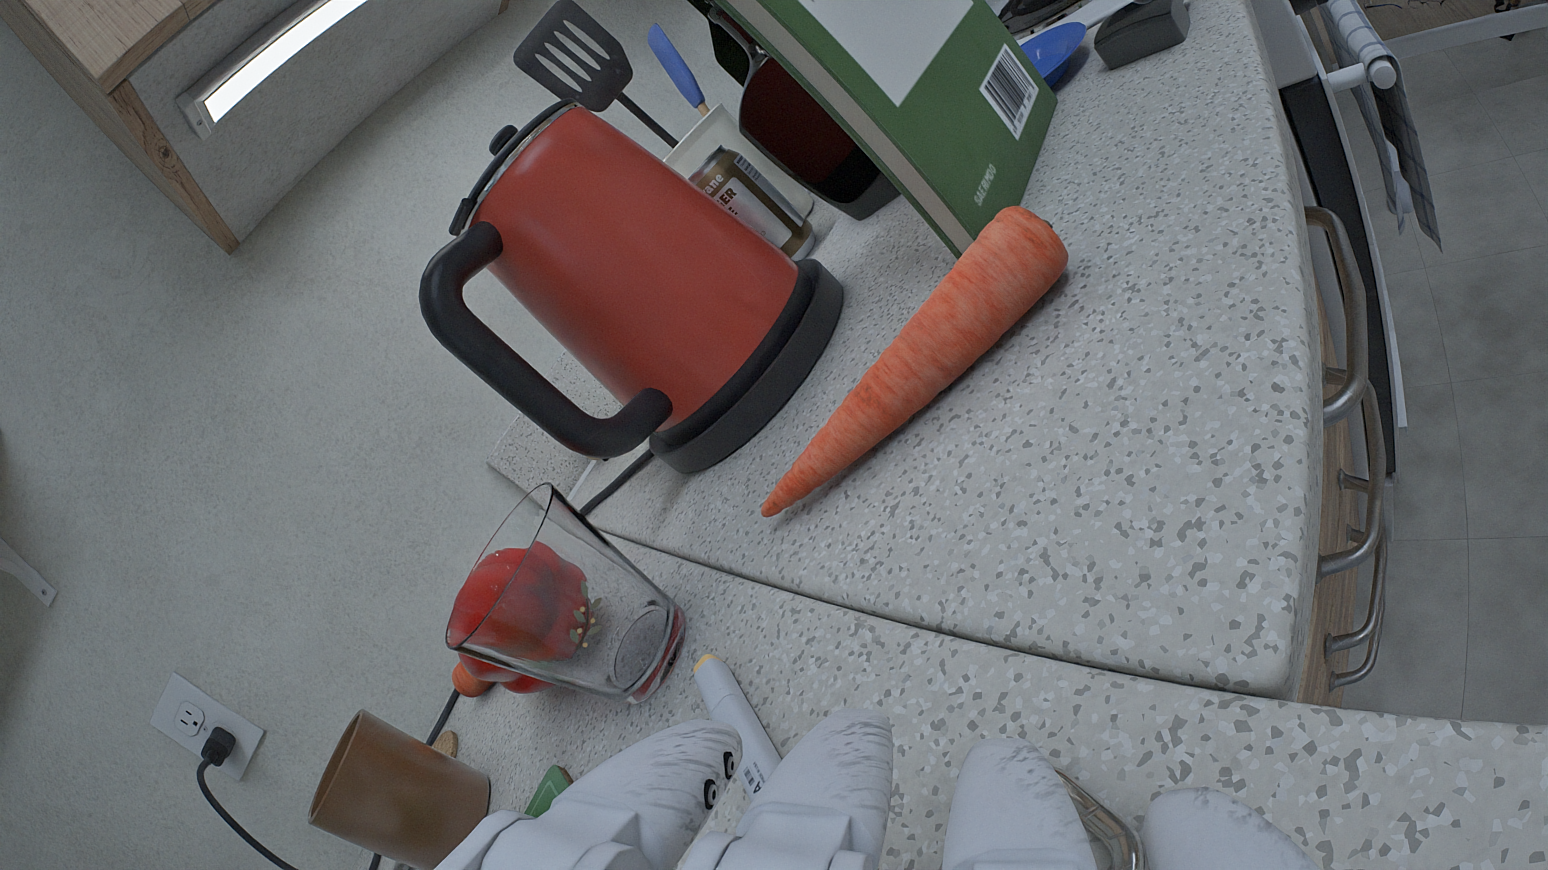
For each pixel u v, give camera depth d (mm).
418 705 506
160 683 356
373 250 525
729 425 340
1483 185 657
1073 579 137
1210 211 170
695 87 572
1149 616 115
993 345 226
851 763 55
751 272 341
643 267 314
